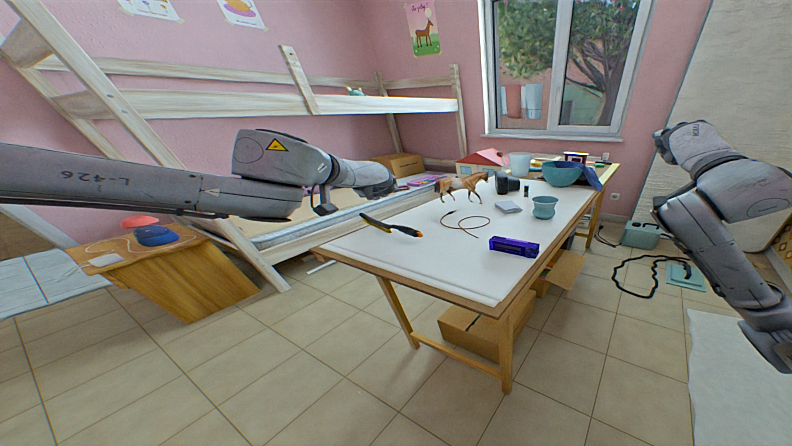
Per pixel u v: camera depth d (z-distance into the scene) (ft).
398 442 2.713
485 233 2.404
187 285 4.107
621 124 6.528
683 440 2.693
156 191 0.792
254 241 4.573
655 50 5.251
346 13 7.176
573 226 2.701
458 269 1.870
